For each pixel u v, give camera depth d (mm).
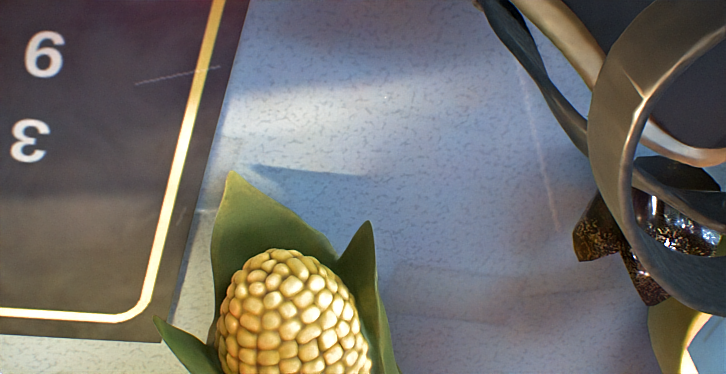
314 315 352
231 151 370
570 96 387
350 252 373
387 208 395
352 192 388
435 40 365
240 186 372
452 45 367
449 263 413
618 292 439
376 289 361
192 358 355
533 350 445
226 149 369
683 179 385
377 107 373
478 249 413
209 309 402
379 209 394
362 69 365
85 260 379
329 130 374
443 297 421
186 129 362
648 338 456
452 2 359
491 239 412
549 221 413
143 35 342
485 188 399
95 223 372
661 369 444
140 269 386
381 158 384
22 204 363
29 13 330
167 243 382
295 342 352
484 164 394
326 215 391
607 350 454
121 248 380
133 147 361
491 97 380
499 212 406
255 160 374
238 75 356
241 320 354
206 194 377
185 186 372
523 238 415
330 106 369
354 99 370
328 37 356
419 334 428
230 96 360
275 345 351
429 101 376
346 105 370
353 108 371
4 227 366
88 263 380
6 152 352
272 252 362
